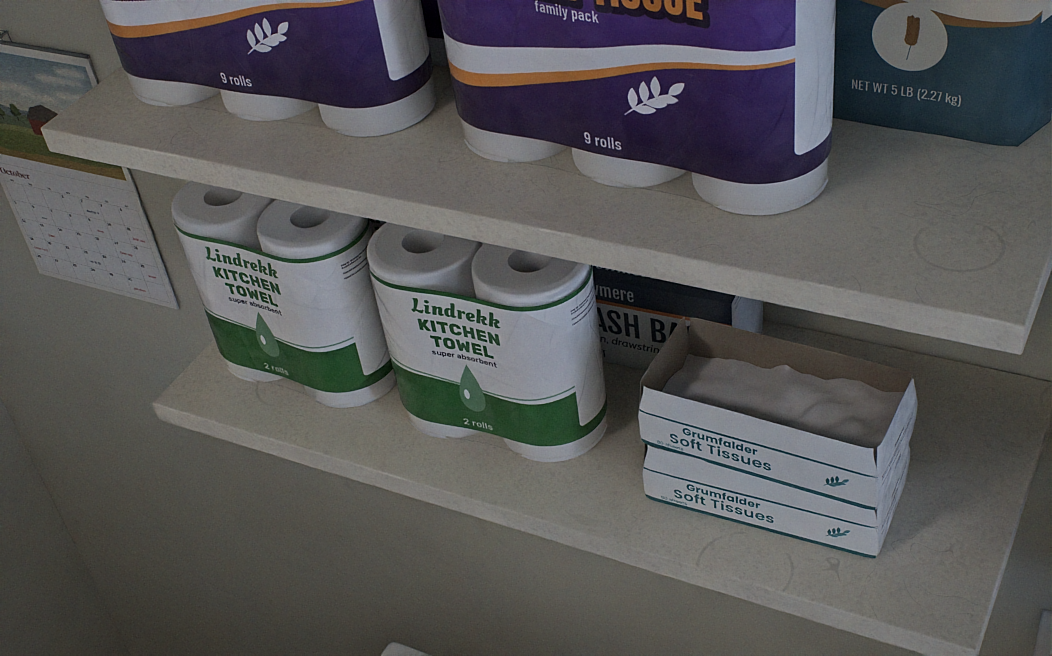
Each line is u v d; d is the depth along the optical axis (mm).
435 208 1134
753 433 1225
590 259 1088
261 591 2551
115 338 2216
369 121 1216
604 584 2018
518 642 2238
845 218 1053
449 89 1279
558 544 2007
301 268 1377
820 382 1298
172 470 2412
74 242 2076
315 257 1368
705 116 1026
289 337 1460
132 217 1966
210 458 2322
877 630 1215
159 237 1981
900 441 1227
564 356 1313
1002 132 1091
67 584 2814
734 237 1052
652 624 2026
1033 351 1397
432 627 2338
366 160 1201
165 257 2006
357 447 1458
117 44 1293
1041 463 1486
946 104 1098
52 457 2600
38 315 2284
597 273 1443
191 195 1463
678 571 1296
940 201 1055
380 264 1326
